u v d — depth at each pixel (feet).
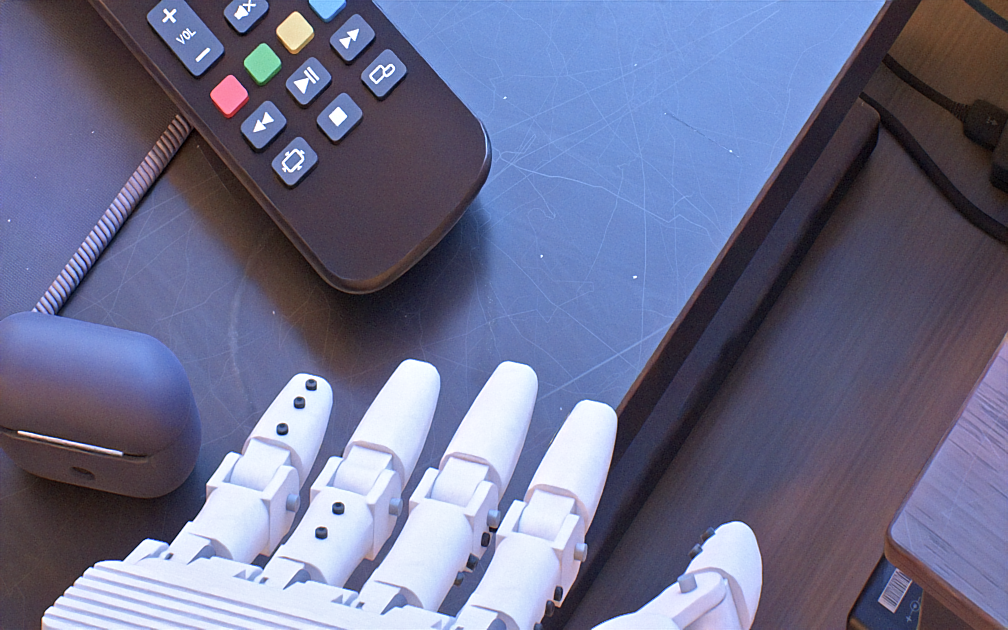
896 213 5.160
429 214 2.435
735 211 2.496
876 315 5.088
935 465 2.535
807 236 5.031
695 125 2.530
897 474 4.972
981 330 5.064
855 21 2.559
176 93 2.498
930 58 5.274
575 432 2.058
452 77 2.564
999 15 5.251
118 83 2.573
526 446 2.426
